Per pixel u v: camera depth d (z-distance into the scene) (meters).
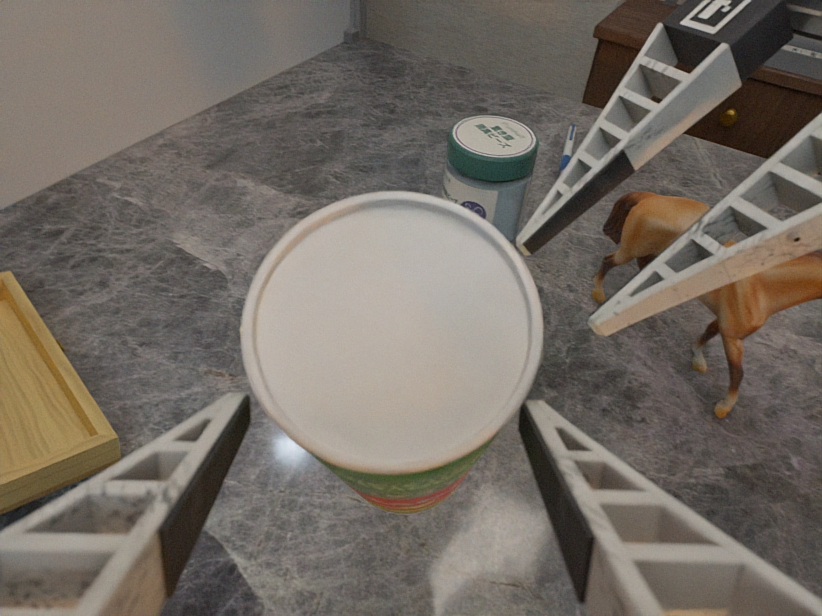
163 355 0.472
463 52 1.486
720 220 0.169
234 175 0.660
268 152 0.698
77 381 0.418
